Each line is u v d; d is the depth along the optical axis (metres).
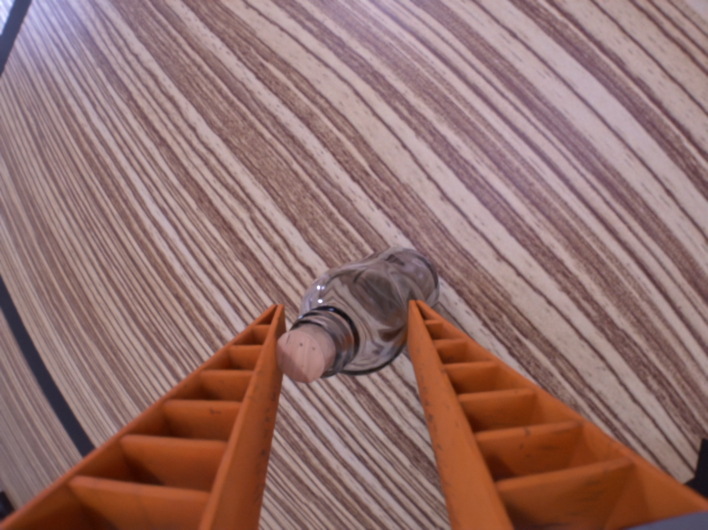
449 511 0.080
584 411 0.178
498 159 0.181
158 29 0.246
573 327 0.177
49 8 0.297
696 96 0.144
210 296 0.251
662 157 0.154
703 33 0.139
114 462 0.067
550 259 0.178
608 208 0.166
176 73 0.244
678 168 0.152
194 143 0.243
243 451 0.074
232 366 0.108
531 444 0.072
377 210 0.205
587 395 0.177
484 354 0.101
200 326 0.258
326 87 0.207
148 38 0.251
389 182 0.201
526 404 0.085
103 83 0.272
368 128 0.202
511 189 0.181
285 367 0.114
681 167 0.151
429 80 0.188
